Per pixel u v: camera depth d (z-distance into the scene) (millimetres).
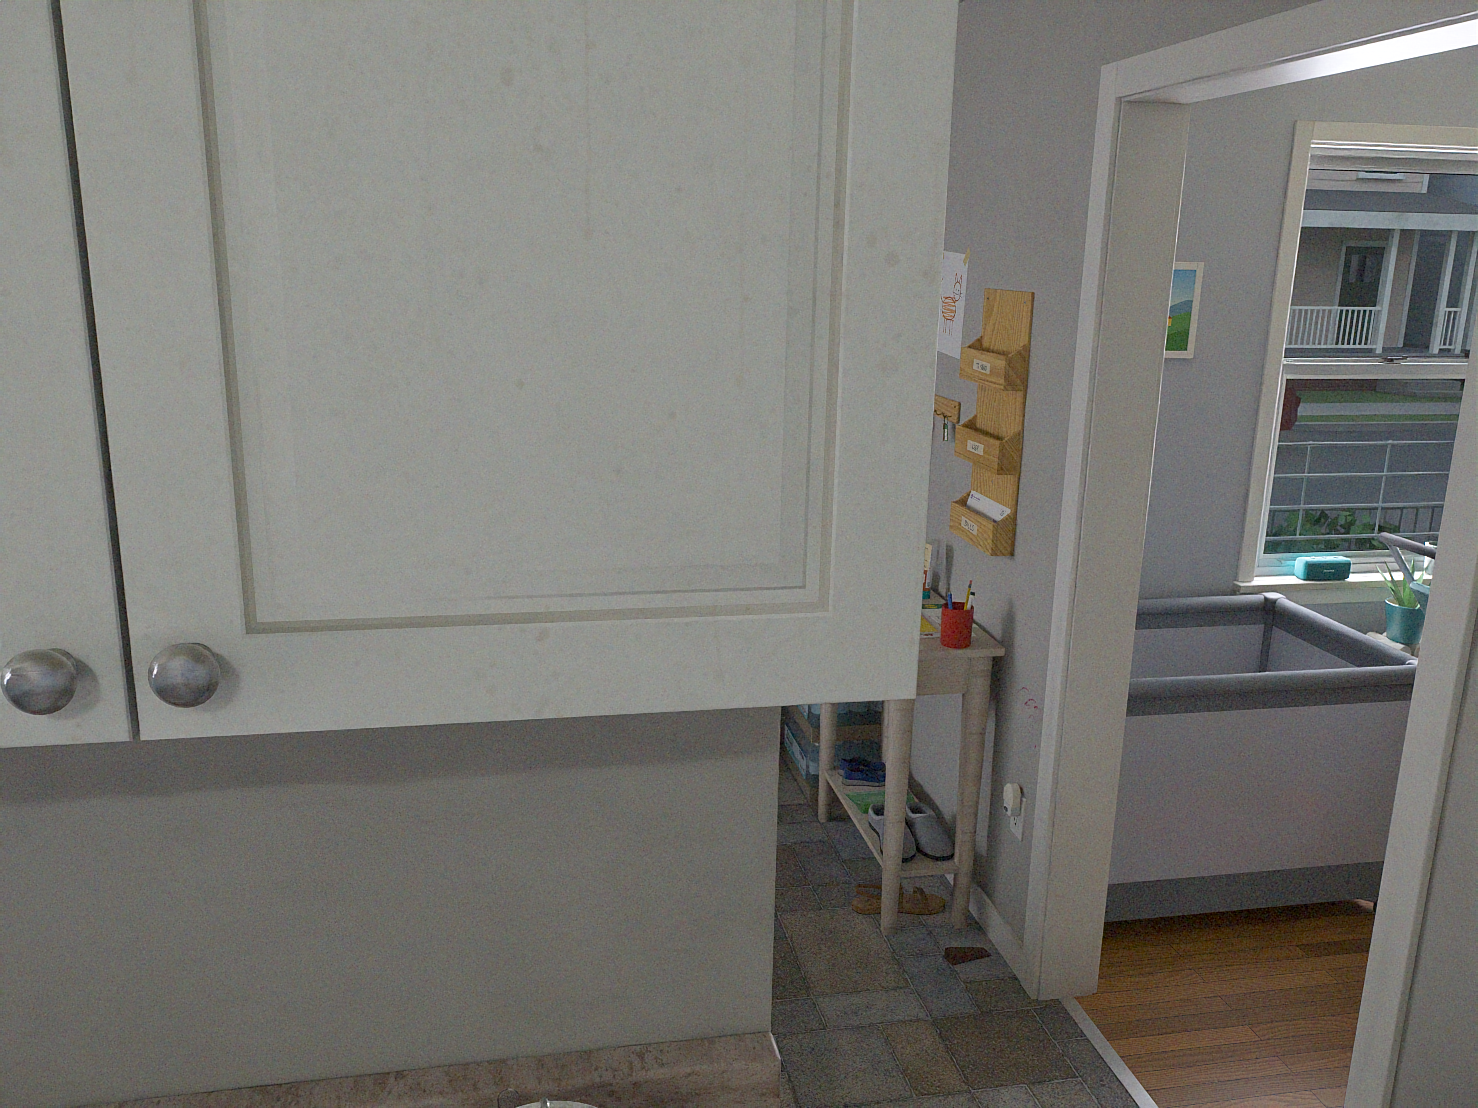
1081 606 2667
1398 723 3163
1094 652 2702
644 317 640
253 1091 1073
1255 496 3751
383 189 600
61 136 568
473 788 1056
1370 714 3138
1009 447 2905
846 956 3072
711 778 1098
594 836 1089
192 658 607
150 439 607
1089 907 2869
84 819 997
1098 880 2855
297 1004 1073
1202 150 3456
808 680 709
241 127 583
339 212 598
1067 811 2791
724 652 695
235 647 640
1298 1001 2928
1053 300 2728
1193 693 2997
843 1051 2707
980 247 3130
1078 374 2586
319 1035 1085
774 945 3113
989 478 3090
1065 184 2656
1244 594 3831
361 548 641
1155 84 2258
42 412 594
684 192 628
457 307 620
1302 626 3630
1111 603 2680
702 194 630
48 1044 1038
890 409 678
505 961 1103
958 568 3342
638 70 609
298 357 611
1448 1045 1635
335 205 597
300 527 632
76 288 584
